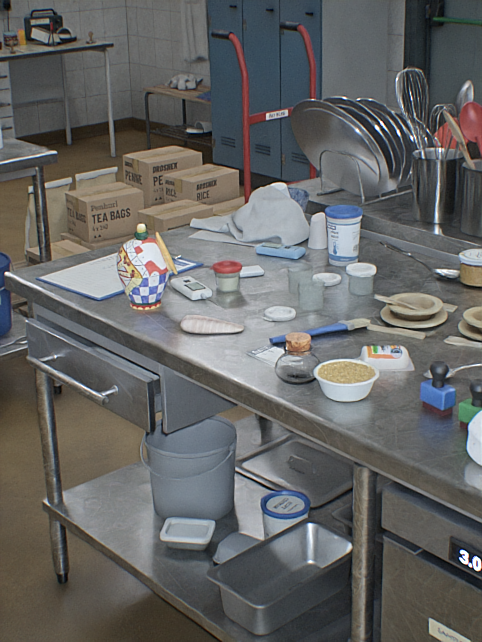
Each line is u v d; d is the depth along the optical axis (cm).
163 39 776.5
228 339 217.3
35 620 273.7
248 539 252.8
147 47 793.0
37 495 330.3
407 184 301.6
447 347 211.1
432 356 207.2
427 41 609.8
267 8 604.9
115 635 267.5
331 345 213.3
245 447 304.7
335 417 184.5
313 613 234.6
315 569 249.4
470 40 591.5
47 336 245.7
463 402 178.4
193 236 281.6
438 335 216.7
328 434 183.1
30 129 775.4
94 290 244.2
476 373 199.6
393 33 616.6
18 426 373.3
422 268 254.5
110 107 735.1
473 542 166.6
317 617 233.3
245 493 281.6
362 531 188.2
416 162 268.4
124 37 806.0
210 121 760.2
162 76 788.3
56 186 480.0
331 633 227.7
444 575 173.4
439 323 220.6
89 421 375.6
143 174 501.4
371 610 194.8
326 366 194.3
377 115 288.5
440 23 600.1
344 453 187.1
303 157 613.6
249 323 225.0
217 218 293.0
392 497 177.9
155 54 788.0
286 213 275.7
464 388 193.8
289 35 597.3
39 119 777.9
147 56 795.8
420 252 267.9
